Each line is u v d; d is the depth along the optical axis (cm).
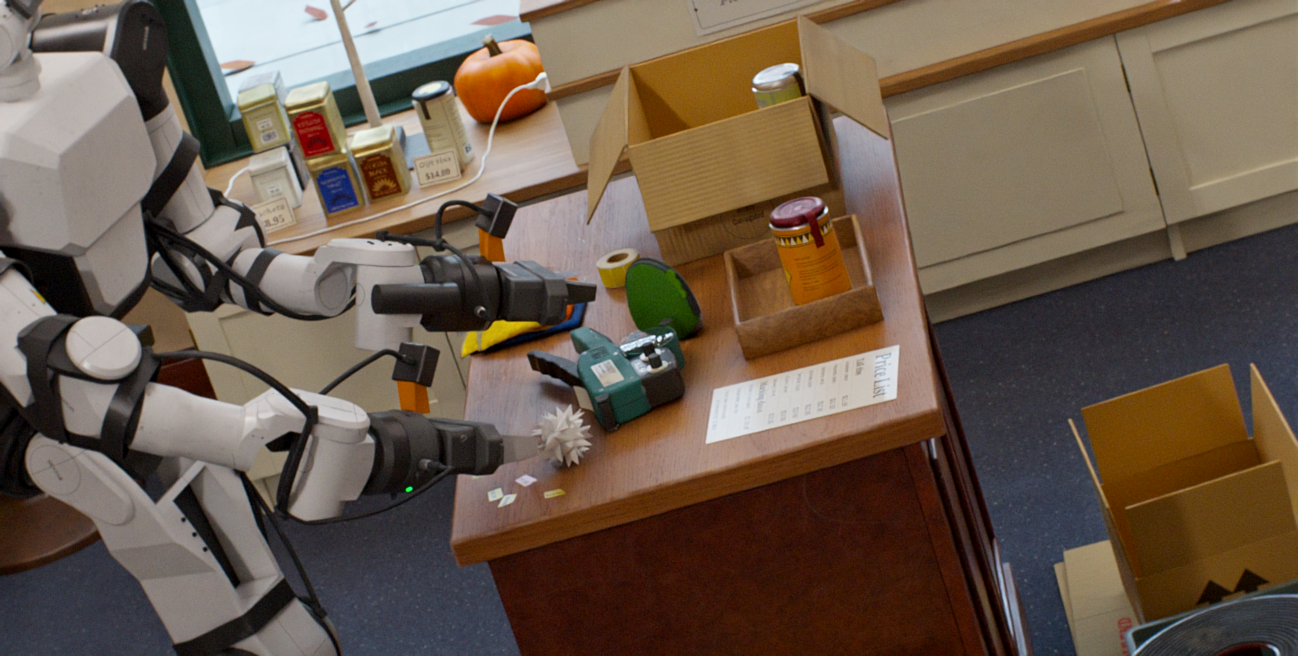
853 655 421.1
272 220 635.5
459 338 630.0
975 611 425.5
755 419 419.6
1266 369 579.3
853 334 433.0
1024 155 617.1
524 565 416.8
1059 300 626.5
